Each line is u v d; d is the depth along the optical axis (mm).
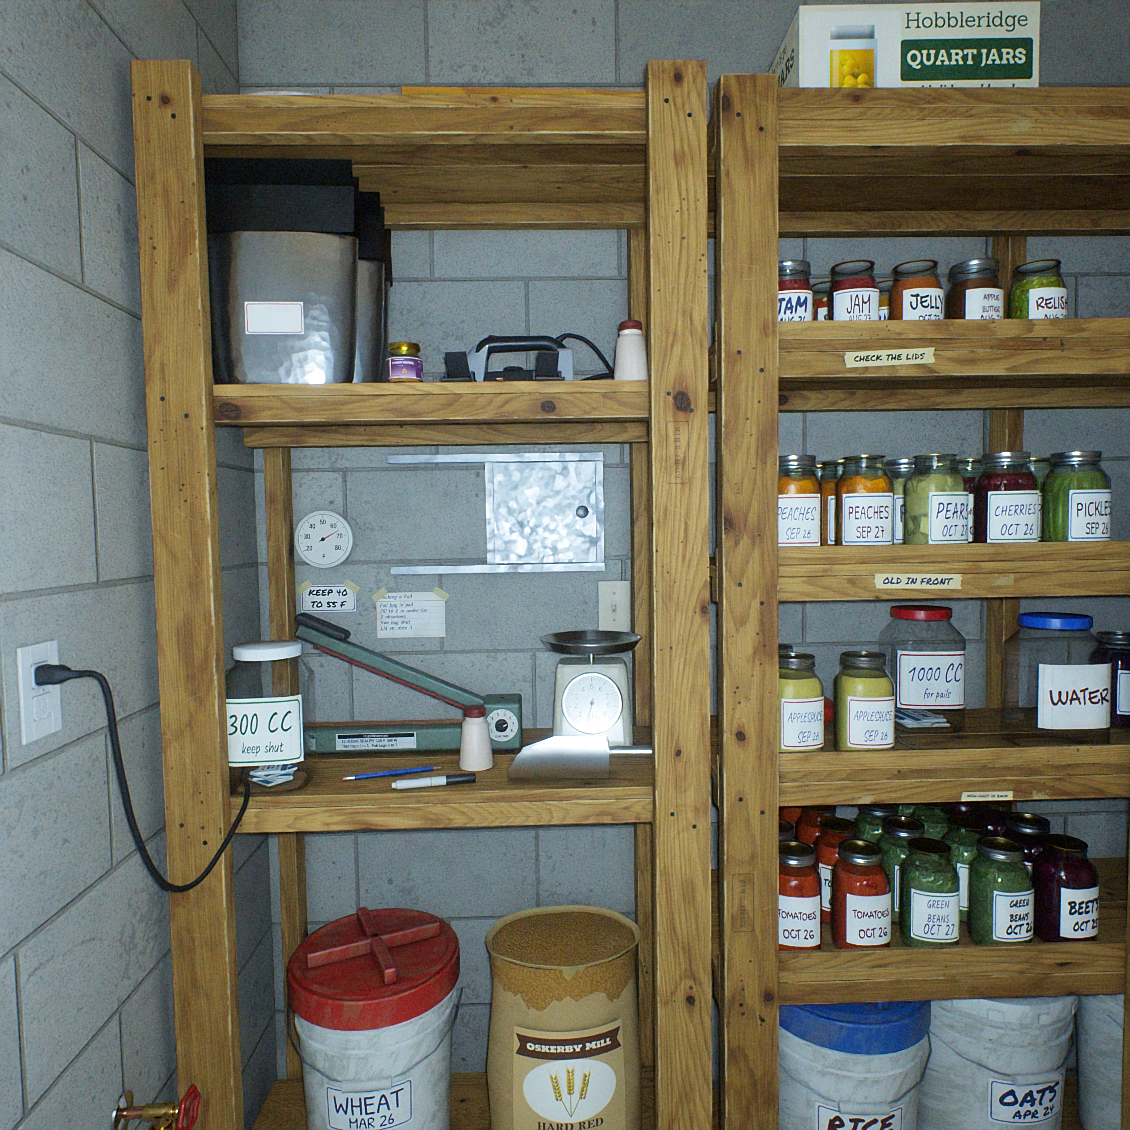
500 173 1406
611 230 1650
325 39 1611
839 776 1258
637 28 1628
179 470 1162
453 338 1653
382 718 1695
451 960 1411
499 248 1645
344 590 1676
